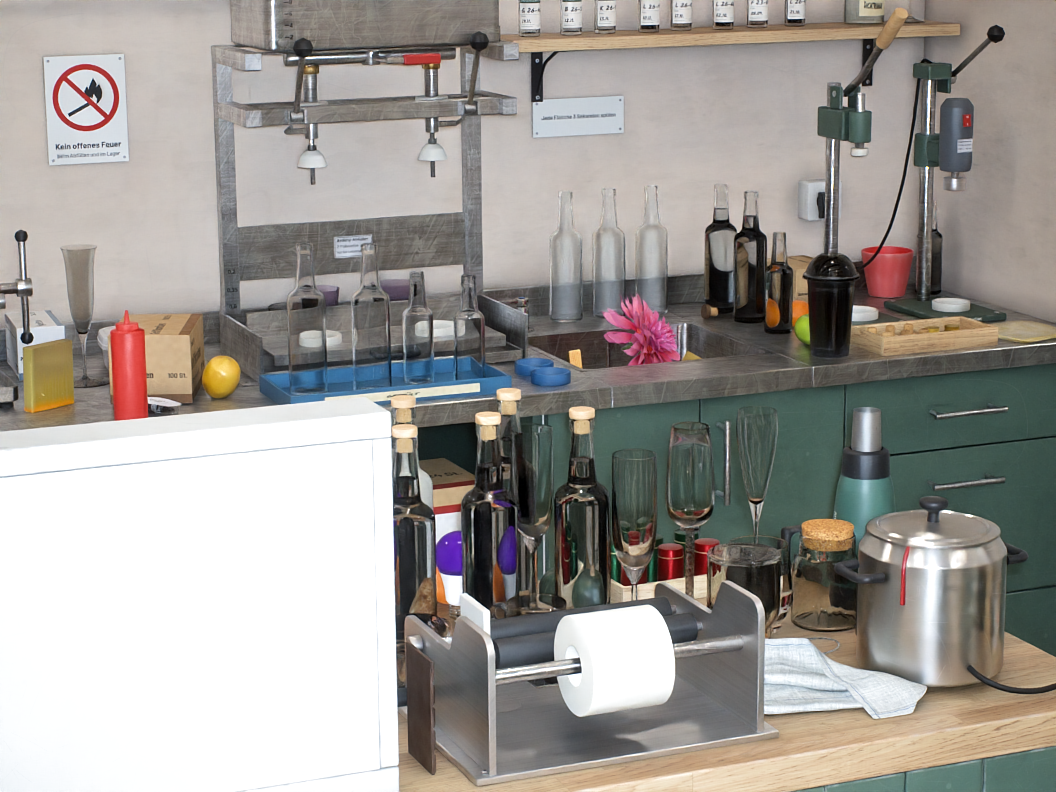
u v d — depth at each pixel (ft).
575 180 15.846
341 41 13.597
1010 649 9.024
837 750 8.034
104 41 14.461
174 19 14.598
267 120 13.641
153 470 7.080
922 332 14.639
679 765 7.887
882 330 14.883
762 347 14.761
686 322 15.589
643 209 16.082
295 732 7.428
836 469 14.481
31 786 7.131
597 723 8.207
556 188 15.805
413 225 14.761
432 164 14.260
